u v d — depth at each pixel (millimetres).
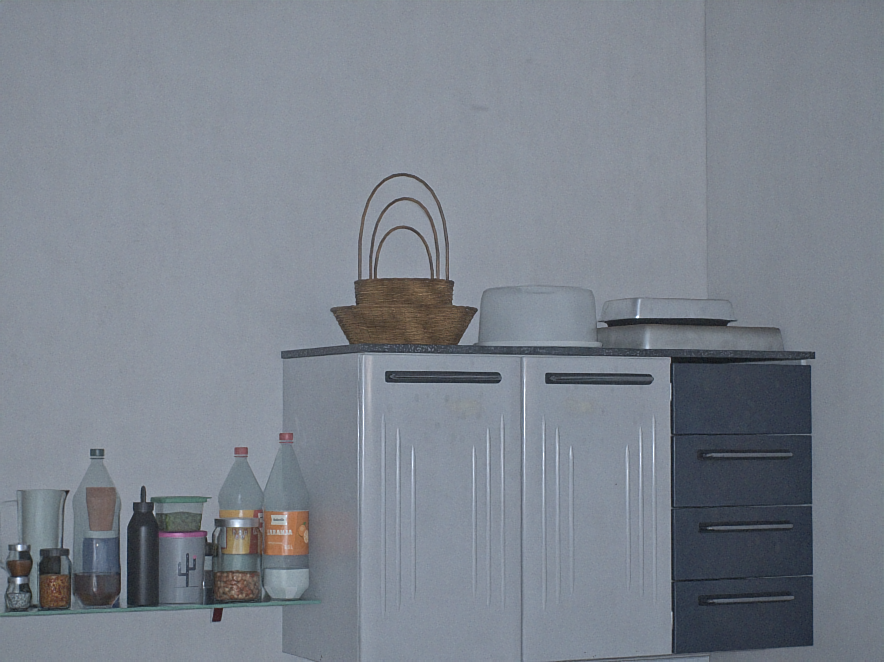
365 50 4861
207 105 4681
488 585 4420
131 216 4591
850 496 4691
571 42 5109
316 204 4789
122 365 4567
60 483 4494
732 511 4706
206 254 4665
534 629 4469
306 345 4763
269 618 4694
